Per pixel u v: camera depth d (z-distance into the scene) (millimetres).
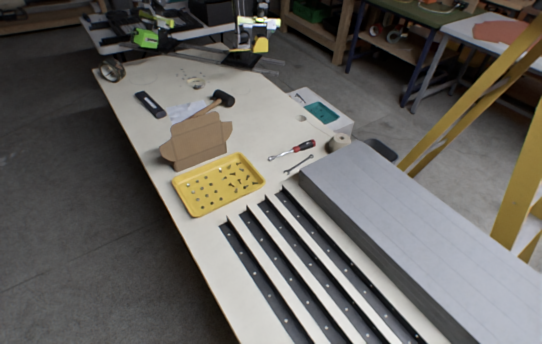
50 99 2675
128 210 1895
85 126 2444
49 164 2129
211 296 1553
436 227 888
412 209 930
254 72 1664
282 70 3310
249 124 1330
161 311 1487
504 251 844
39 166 2110
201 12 2165
